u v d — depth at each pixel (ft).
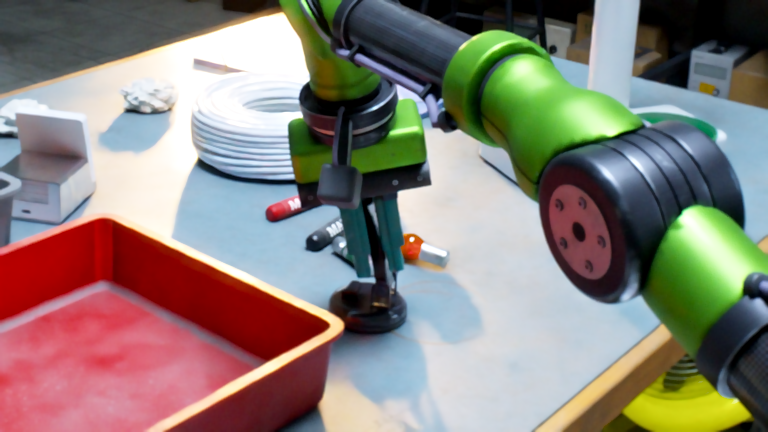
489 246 3.710
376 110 2.892
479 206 3.972
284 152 4.047
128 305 3.303
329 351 2.862
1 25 14.158
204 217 3.837
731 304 1.794
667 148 1.968
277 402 2.764
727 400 6.935
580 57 12.059
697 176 1.941
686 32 12.674
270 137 4.039
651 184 1.914
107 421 2.813
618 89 4.233
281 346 2.995
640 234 1.880
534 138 2.079
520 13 13.636
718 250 1.849
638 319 3.331
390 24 2.553
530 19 13.425
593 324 3.299
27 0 15.150
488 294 3.435
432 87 2.397
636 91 5.055
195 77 5.054
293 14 2.799
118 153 4.289
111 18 14.547
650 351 3.186
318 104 3.079
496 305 3.379
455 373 3.057
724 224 1.895
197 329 3.178
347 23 2.675
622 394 3.090
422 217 3.883
